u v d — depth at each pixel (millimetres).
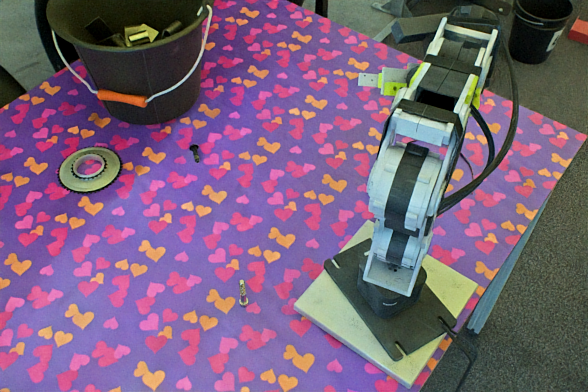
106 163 1228
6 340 1000
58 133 1299
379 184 682
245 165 1241
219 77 1414
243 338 1002
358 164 1243
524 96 2638
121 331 1010
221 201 1183
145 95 1232
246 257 1101
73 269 1085
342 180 1216
